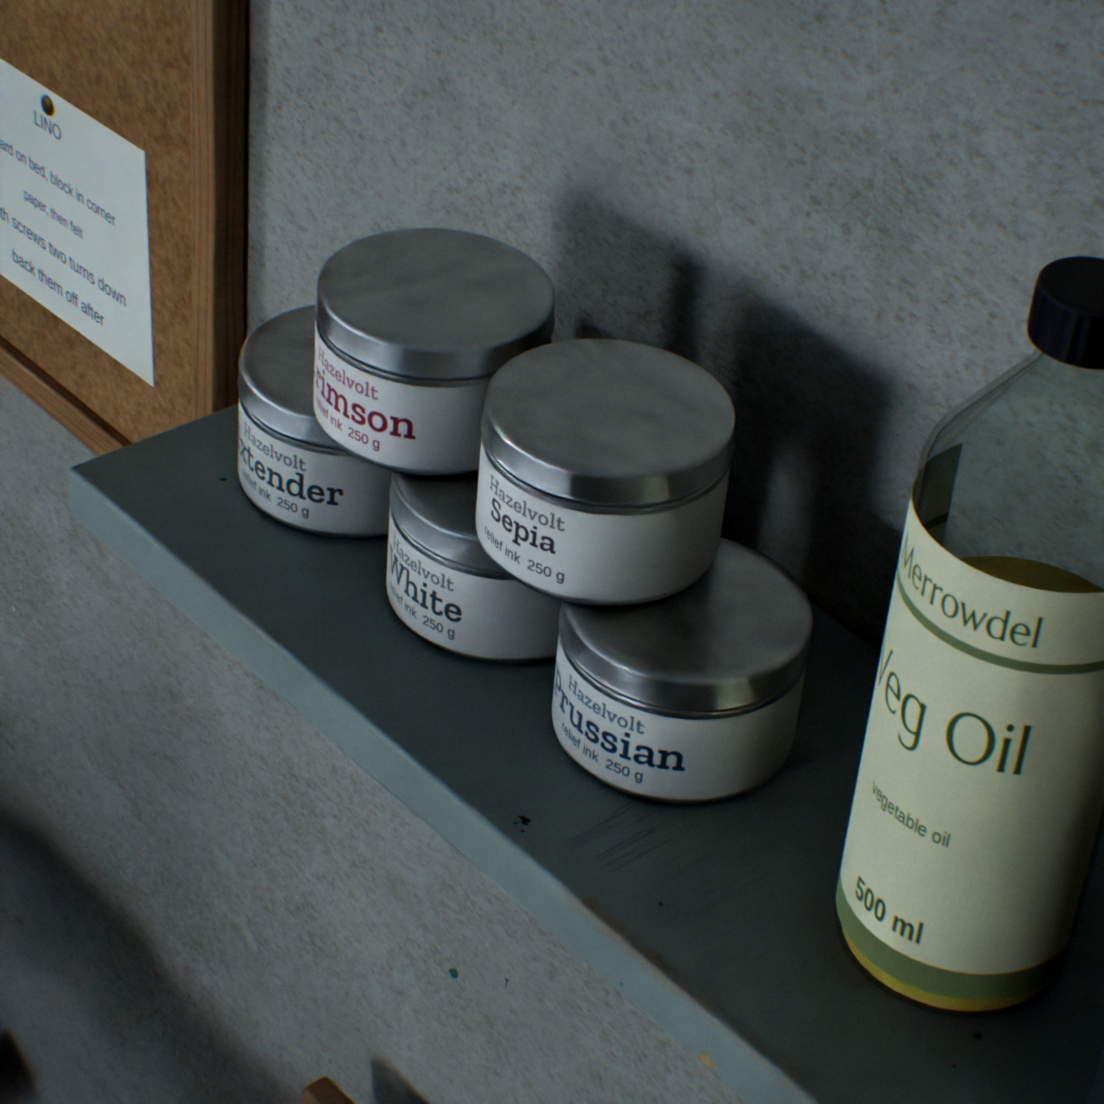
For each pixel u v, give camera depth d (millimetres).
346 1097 1299
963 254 832
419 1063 1297
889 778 750
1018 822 734
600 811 847
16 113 1248
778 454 933
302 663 896
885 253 858
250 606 919
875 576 917
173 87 1134
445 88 1007
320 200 1099
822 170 867
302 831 1307
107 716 1433
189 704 1353
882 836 761
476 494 893
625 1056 1150
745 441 945
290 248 1130
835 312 886
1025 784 726
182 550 942
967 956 765
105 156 1197
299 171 1104
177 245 1177
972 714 717
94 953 1561
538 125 972
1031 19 778
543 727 878
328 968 1337
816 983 792
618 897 816
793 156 875
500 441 831
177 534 949
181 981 1480
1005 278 822
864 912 780
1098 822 752
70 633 1432
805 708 896
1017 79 790
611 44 925
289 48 1078
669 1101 1135
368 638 909
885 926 773
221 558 940
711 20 883
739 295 920
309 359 953
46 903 1590
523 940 1182
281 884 1344
